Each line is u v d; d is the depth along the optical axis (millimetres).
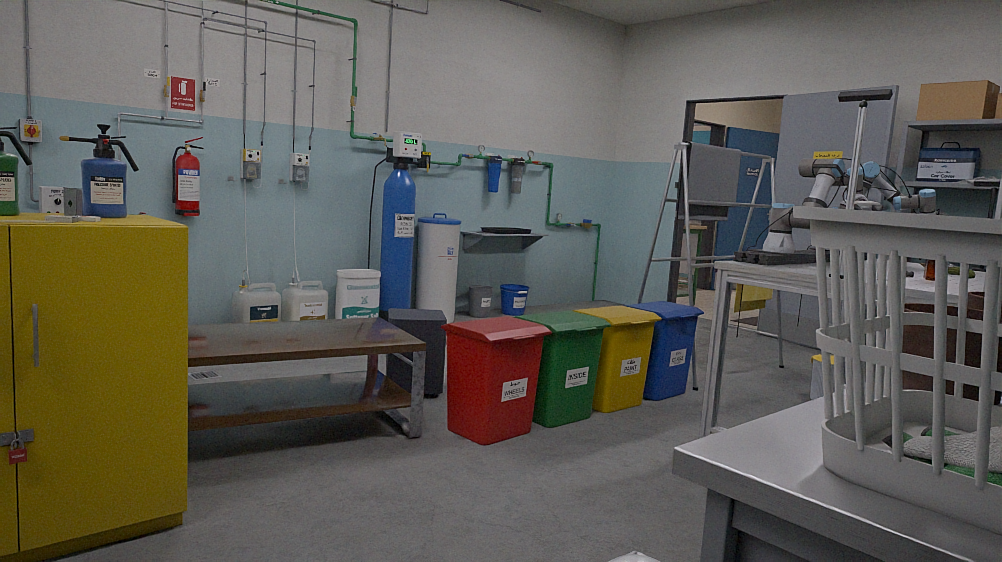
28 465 1920
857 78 5542
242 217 4881
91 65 4153
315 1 5005
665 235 6969
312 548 2174
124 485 2094
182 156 4439
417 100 5692
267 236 5021
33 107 3995
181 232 2097
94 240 1948
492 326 3190
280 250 5101
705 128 9894
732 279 2787
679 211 4396
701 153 4384
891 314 661
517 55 6325
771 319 6069
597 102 7117
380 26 5375
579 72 6883
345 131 5307
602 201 7390
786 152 5919
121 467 2081
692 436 3424
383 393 3258
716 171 4525
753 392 4289
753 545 787
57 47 4030
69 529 2011
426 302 5673
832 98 5539
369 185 5511
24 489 1922
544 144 6709
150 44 4345
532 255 6817
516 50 6309
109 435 2046
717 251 8909
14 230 1822
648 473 2933
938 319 629
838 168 2867
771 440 832
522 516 2476
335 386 3318
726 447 799
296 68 4965
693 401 4016
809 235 5733
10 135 2056
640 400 3860
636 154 7196
